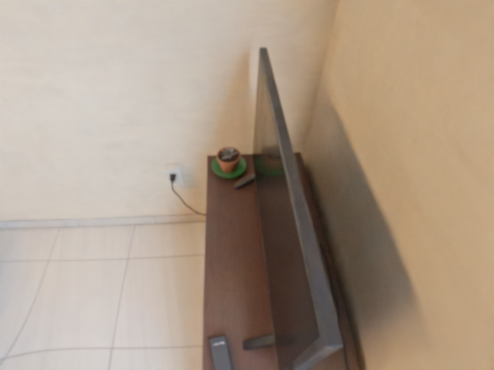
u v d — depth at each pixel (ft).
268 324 2.511
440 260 1.510
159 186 4.704
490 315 1.244
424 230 1.650
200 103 3.532
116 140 3.909
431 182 1.575
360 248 2.507
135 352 4.103
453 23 1.371
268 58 2.381
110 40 2.872
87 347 4.115
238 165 3.734
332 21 2.862
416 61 1.636
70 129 3.711
